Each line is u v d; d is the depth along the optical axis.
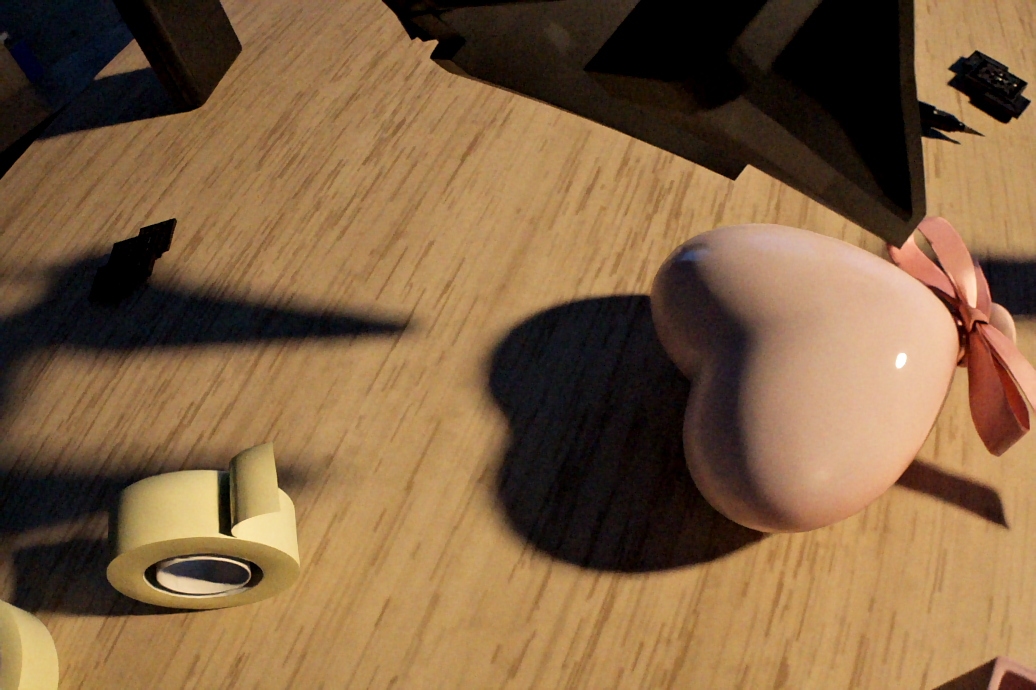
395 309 0.257
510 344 0.238
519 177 0.277
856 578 0.173
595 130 0.282
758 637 0.174
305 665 0.200
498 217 0.268
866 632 0.166
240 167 0.326
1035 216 0.211
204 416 0.254
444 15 0.145
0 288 0.335
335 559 0.215
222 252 0.297
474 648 0.192
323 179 0.305
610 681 0.179
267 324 0.269
